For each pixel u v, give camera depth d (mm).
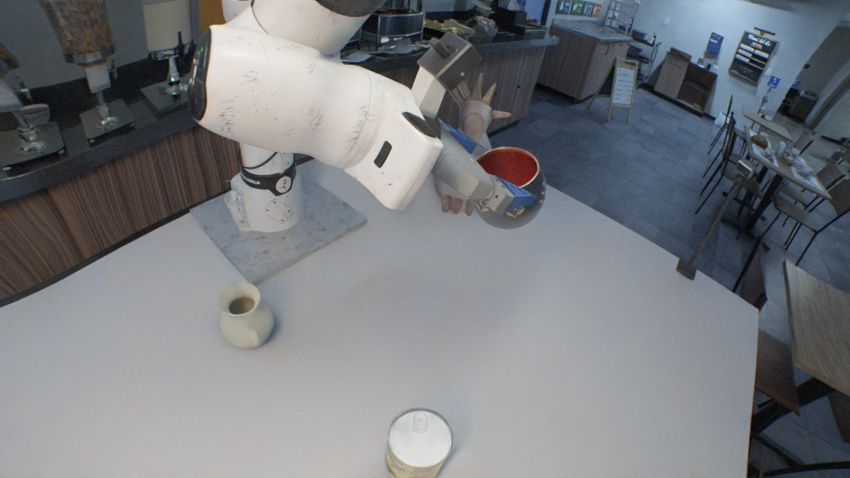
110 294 648
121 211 1246
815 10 4160
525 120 3975
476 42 2461
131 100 1274
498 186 361
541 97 4688
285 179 794
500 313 770
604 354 713
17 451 405
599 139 3913
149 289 682
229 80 230
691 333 773
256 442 506
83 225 1123
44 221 988
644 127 4551
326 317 709
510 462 535
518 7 3038
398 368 647
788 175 2290
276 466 484
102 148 1007
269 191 790
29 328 542
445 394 620
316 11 262
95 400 479
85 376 504
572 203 1125
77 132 1048
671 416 605
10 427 424
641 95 5886
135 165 1218
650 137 4299
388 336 696
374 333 697
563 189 2973
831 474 1307
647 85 6487
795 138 7053
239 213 861
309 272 789
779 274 2513
